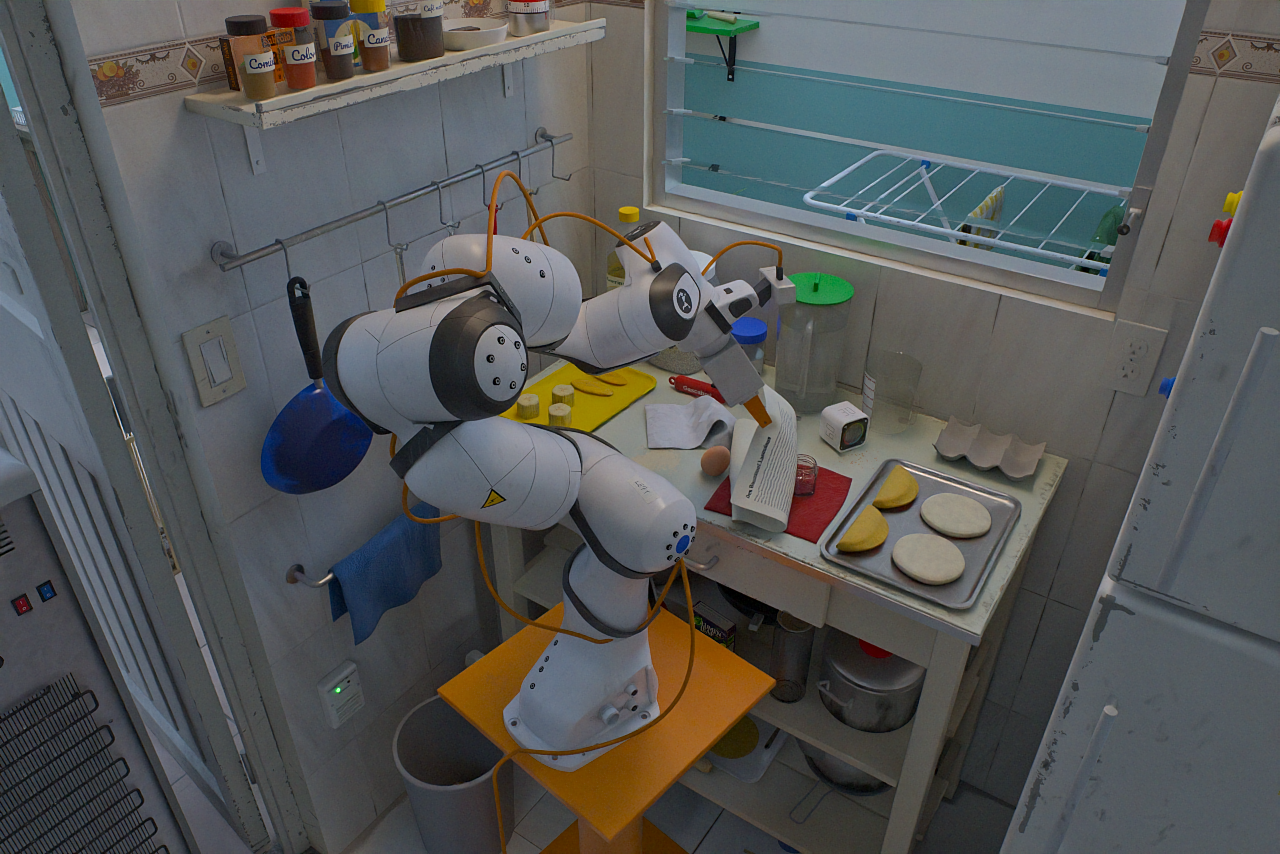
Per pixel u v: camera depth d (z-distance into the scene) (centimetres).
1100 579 158.2
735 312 125.6
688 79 306.2
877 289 157.9
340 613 157.0
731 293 126.7
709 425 152.5
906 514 138.7
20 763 133.5
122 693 142.7
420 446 87.0
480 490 89.0
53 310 118.7
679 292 115.8
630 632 116.8
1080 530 156.3
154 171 110.7
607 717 118.6
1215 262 126.5
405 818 190.9
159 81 107.8
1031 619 170.0
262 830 182.4
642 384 171.0
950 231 217.9
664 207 178.8
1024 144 255.5
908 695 146.5
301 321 127.3
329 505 152.3
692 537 106.2
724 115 304.6
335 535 155.6
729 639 161.3
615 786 116.5
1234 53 114.7
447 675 196.4
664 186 177.1
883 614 130.4
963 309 150.7
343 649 166.2
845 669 147.8
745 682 130.7
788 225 165.6
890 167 280.4
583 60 170.2
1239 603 77.0
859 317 162.3
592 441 112.4
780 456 137.3
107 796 147.8
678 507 103.9
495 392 81.2
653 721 117.3
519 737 121.7
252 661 156.1
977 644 119.2
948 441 152.6
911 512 139.1
